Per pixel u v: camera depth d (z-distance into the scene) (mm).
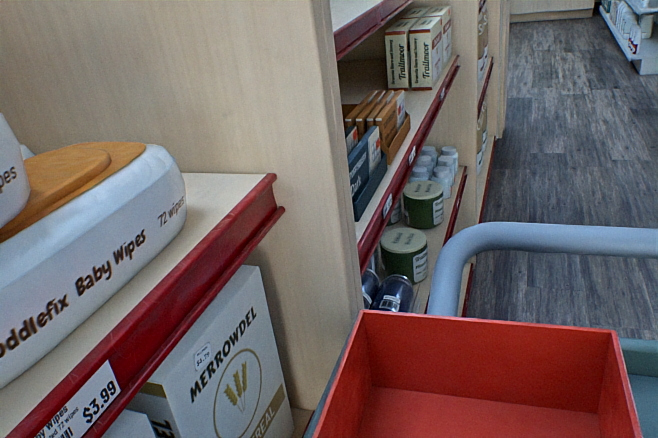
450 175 1445
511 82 4030
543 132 3080
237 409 416
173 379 337
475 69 1484
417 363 358
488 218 2298
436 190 1300
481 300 1821
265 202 411
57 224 255
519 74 4194
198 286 330
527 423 338
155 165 316
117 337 258
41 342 245
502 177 2630
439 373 357
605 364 318
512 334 325
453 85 1523
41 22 414
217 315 381
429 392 369
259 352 443
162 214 316
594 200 2324
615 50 4481
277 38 361
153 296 284
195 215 367
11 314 228
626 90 3551
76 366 242
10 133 237
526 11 5927
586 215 2223
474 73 1490
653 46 3943
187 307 319
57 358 250
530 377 338
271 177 408
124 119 435
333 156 398
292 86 375
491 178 2635
